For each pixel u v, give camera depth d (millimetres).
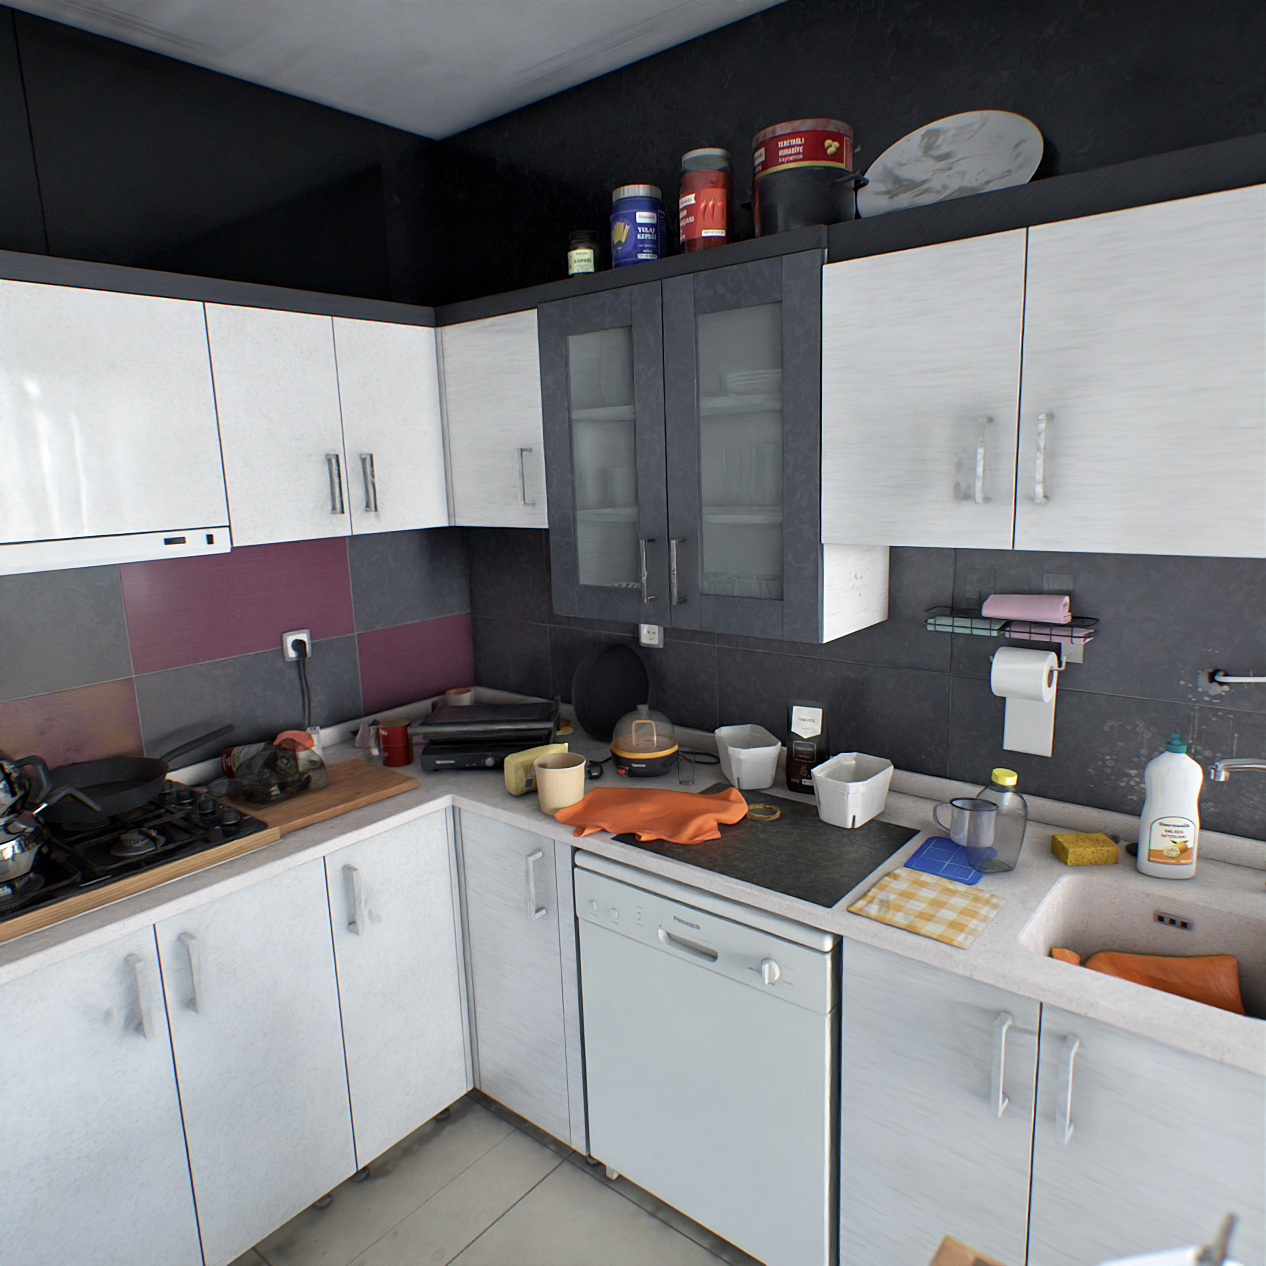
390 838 2018
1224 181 1245
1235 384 1258
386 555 2638
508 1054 2177
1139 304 1315
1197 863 1633
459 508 2367
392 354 2217
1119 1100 1260
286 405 2015
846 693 2088
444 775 2245
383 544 2626
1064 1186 1333
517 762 2058
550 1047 2067
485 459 2270
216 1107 1753
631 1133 1931
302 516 2071
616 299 1923
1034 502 1417
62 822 1800
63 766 2023
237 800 2062
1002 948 1378
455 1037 2228
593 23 1978
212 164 2151
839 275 1598
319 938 1899
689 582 1925
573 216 2375
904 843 1757
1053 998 1276
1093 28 1569
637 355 1912
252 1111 1814
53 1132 1528
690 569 1917
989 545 1510
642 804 1938
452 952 2194
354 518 2177
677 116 2125
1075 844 1649
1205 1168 1203
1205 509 1305
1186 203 1259
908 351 1542
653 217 1907
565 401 2065
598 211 2320
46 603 1966
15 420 1618
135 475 1783
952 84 1729
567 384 2060
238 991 1767
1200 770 1545
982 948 1380
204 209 2146
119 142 1992
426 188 2635
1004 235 1415
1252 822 1611
